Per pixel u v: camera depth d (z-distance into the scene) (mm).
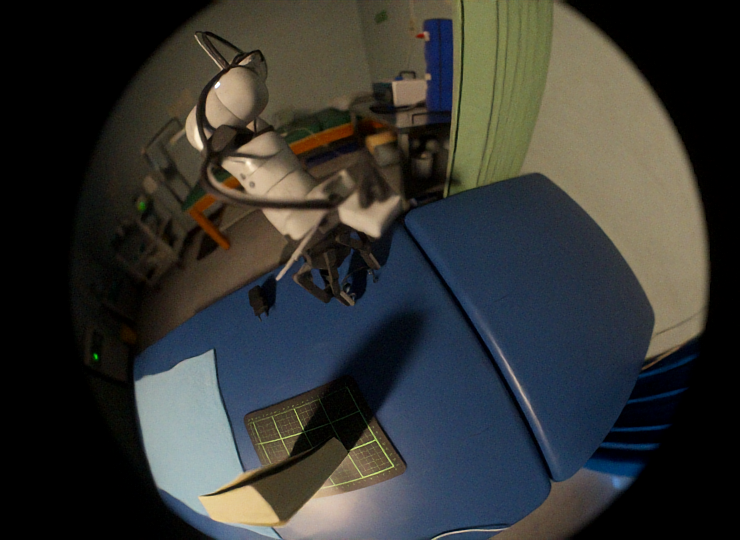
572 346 222
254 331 301
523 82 281
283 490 67
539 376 215
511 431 182
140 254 909
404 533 101
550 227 360
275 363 270
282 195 168
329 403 232
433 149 844
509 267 318
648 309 186
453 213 401
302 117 1268
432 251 364
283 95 1127
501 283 304
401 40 653
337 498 147
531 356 234
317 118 1151
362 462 182
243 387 246
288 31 585
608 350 192
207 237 1472
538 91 286
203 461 138
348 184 178
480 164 475
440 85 443
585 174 367
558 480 102
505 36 149
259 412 221
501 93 295
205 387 235
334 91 1312
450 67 375
